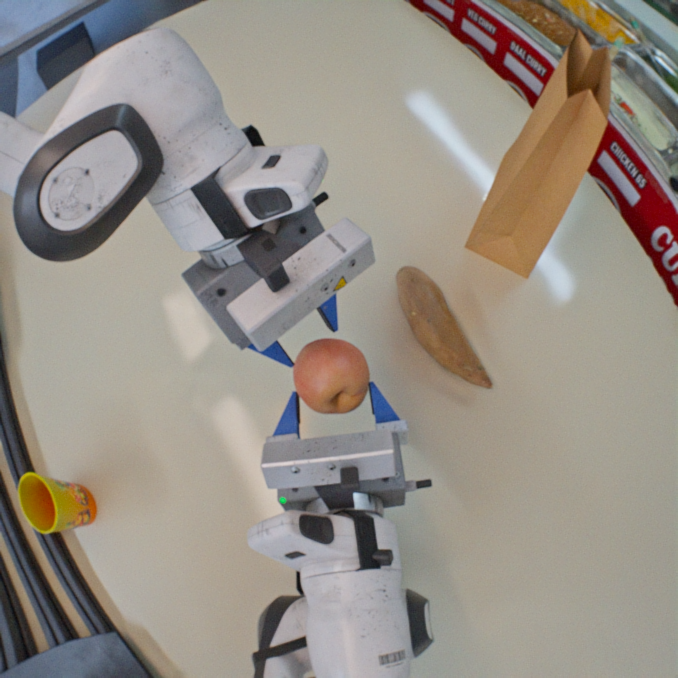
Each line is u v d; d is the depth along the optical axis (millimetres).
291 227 357
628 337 610
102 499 550
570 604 491
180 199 297
